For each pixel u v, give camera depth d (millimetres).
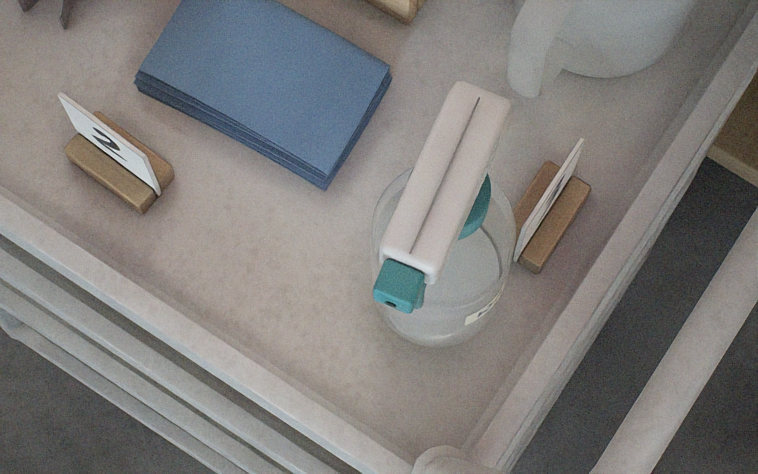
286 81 866
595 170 875
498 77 888
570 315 835
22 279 1067
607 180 874
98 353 1281
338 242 866
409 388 848
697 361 782
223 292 860
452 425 844
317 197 872
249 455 1262
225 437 1265
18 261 1070
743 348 1657
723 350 789
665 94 885
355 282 861
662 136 880
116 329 1059
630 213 847
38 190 873
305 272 863
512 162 877
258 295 860
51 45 892
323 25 895
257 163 877
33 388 1648
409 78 888
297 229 868
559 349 831
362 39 893
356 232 868
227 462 1483
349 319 857
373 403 847
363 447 819
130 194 856
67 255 842
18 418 1641
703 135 857
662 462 1631
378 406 846
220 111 863
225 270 863
